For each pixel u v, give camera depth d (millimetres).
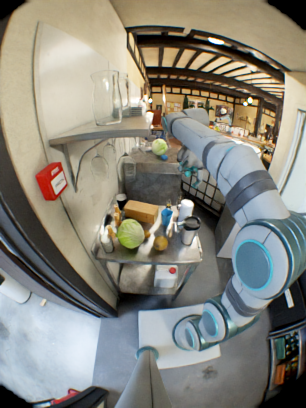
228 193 185
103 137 339
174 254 737
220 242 1603
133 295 1305
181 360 303
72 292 528
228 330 151
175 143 5727
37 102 250
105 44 514
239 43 647
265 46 446
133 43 1217
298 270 78
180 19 507
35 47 132
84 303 692
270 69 1166
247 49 700
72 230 528
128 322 1064
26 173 279
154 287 1169
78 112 482
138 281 1219
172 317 468
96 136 337
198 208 2406
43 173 313
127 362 713
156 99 7116
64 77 321
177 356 321
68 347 745
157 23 623
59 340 782
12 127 200
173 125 340
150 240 817
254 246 120
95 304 681
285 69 635
